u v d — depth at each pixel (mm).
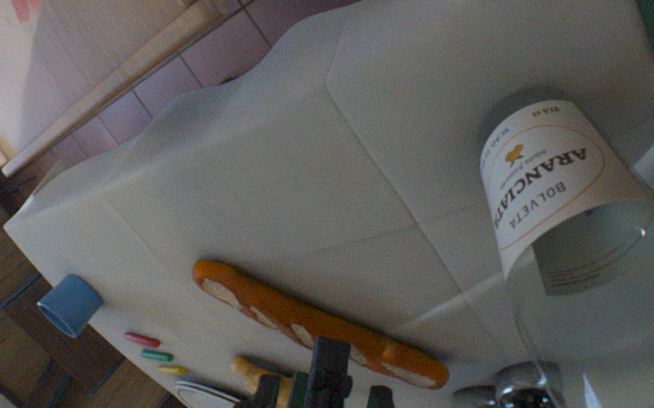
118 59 251
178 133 302
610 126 131
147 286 322
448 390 224
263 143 205
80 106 264
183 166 236
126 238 300
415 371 196
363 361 207
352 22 261
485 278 178
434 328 205
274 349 282
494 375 200
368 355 204
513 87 146
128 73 232
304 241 218
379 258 201
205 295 285
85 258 359
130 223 287
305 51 256
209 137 229
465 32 149
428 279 193
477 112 156
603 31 124
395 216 188
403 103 168
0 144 386
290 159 202
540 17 134
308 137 193
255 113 214
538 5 133
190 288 290
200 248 261
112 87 242
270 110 203
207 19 198
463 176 167
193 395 395
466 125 159
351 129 182
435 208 177
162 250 283
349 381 153
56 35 272
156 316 346
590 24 125
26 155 333
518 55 142
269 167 209
